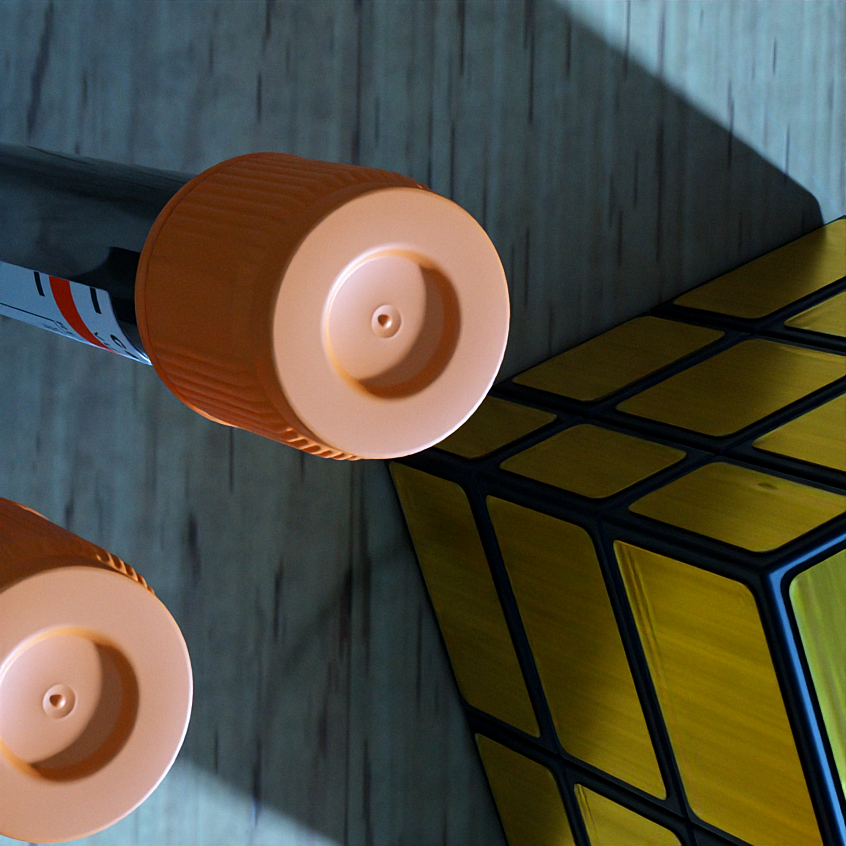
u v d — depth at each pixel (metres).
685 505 0.198
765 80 0.249
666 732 0.207
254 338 0.142
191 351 0.149
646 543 0.197
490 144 0.237
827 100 0.252
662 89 0.244
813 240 0.248
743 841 0.203
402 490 0.233
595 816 0.225
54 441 0.223
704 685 0.197
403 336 0.144
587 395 0.228
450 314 0.145
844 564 0.186
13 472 0.222
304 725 0.237
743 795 0.199
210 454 0.229
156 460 0.227
